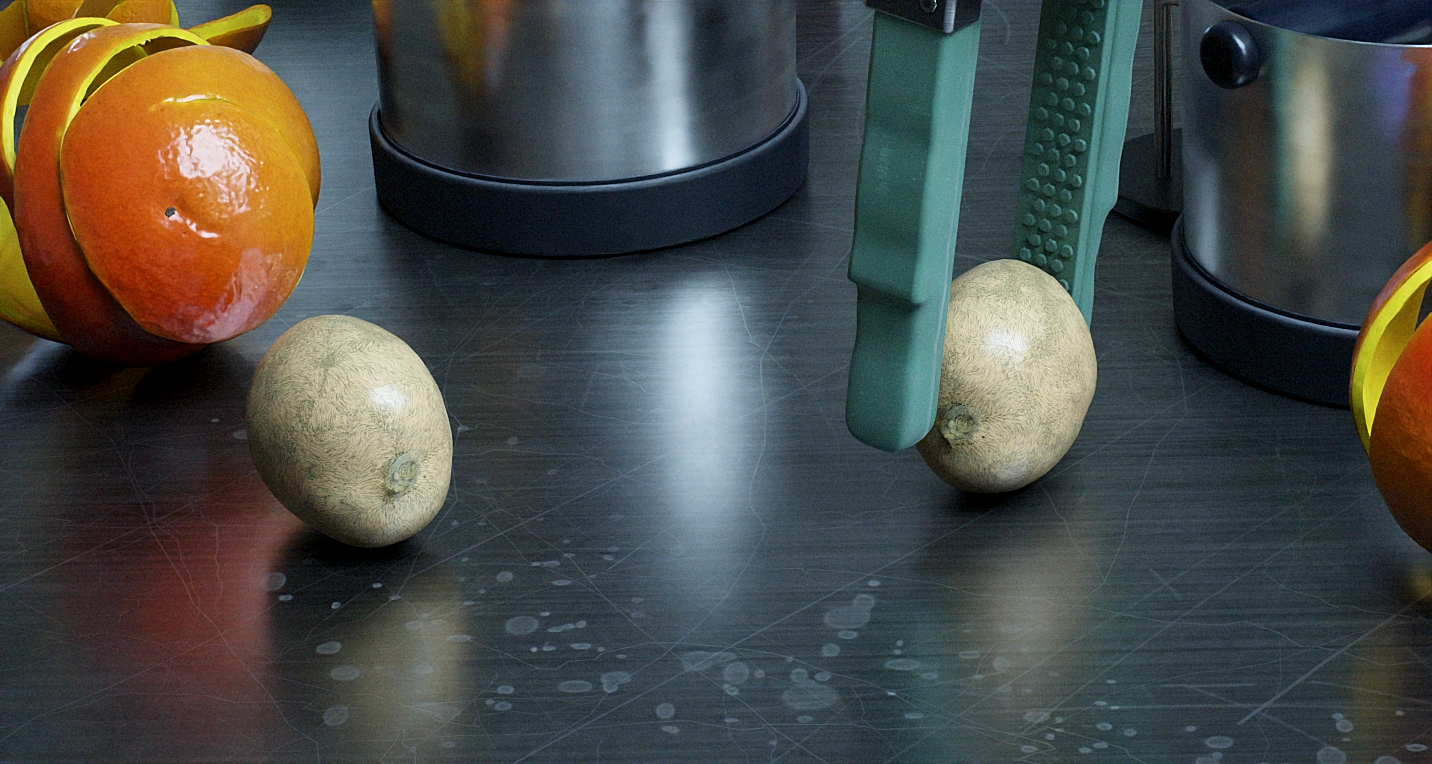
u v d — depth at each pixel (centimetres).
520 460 93.7
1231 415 94.5
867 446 93.7
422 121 105.0
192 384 98.1
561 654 85.2
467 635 86.1
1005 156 109.5
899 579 87.7
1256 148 94.0
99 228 94.1
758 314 100.7
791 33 106.9
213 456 94.4
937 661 84.4
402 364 88.3
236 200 94.4
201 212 94.1
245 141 94.8
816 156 110.0
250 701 83.9
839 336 99.3
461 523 90.9
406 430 87.7
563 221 103.7
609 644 85.5
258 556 89.8
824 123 112.2
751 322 100.2
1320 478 91.4
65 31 98.6
